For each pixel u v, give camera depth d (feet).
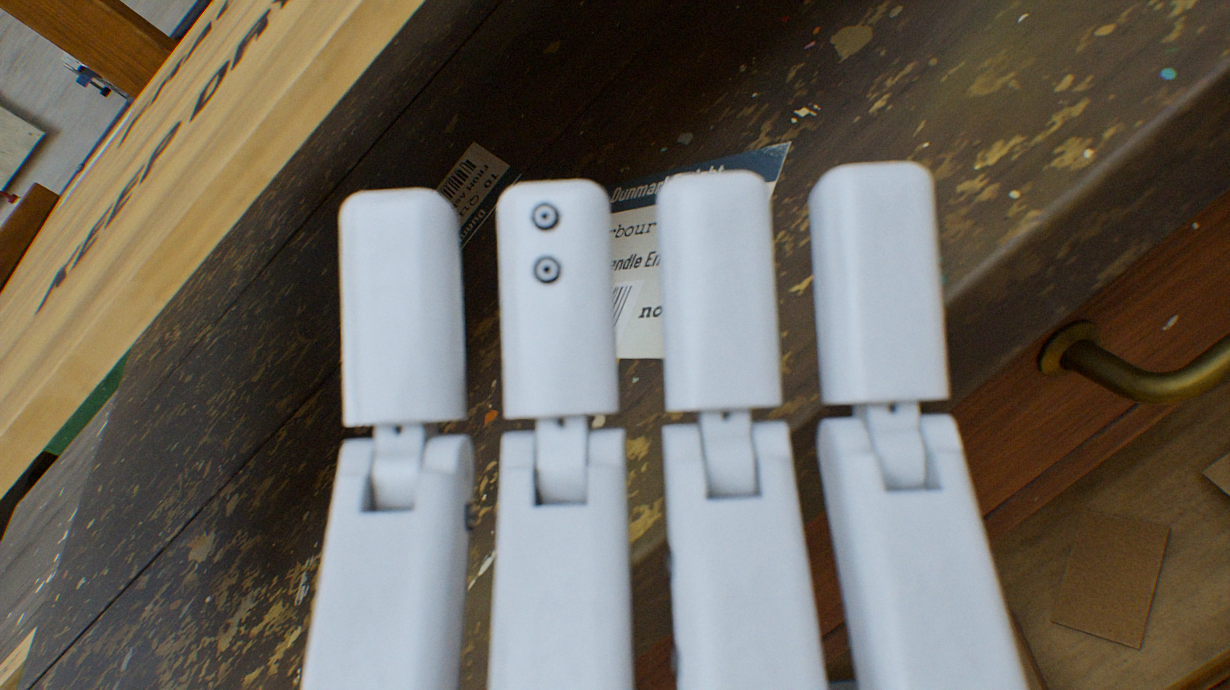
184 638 1.151
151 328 2.414
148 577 1.371
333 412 1.202
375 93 2.026
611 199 0.965
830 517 0.322
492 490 0.831
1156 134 0.540
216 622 1.108
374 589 0.285
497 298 1.036
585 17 1.327
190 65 1.277
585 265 0.314
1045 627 2.383
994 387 0.846
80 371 0.605
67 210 1.523
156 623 1.247
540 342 0.312
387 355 0.314
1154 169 0.557
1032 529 2.545
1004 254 0.568
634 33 1.166
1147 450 2.439
